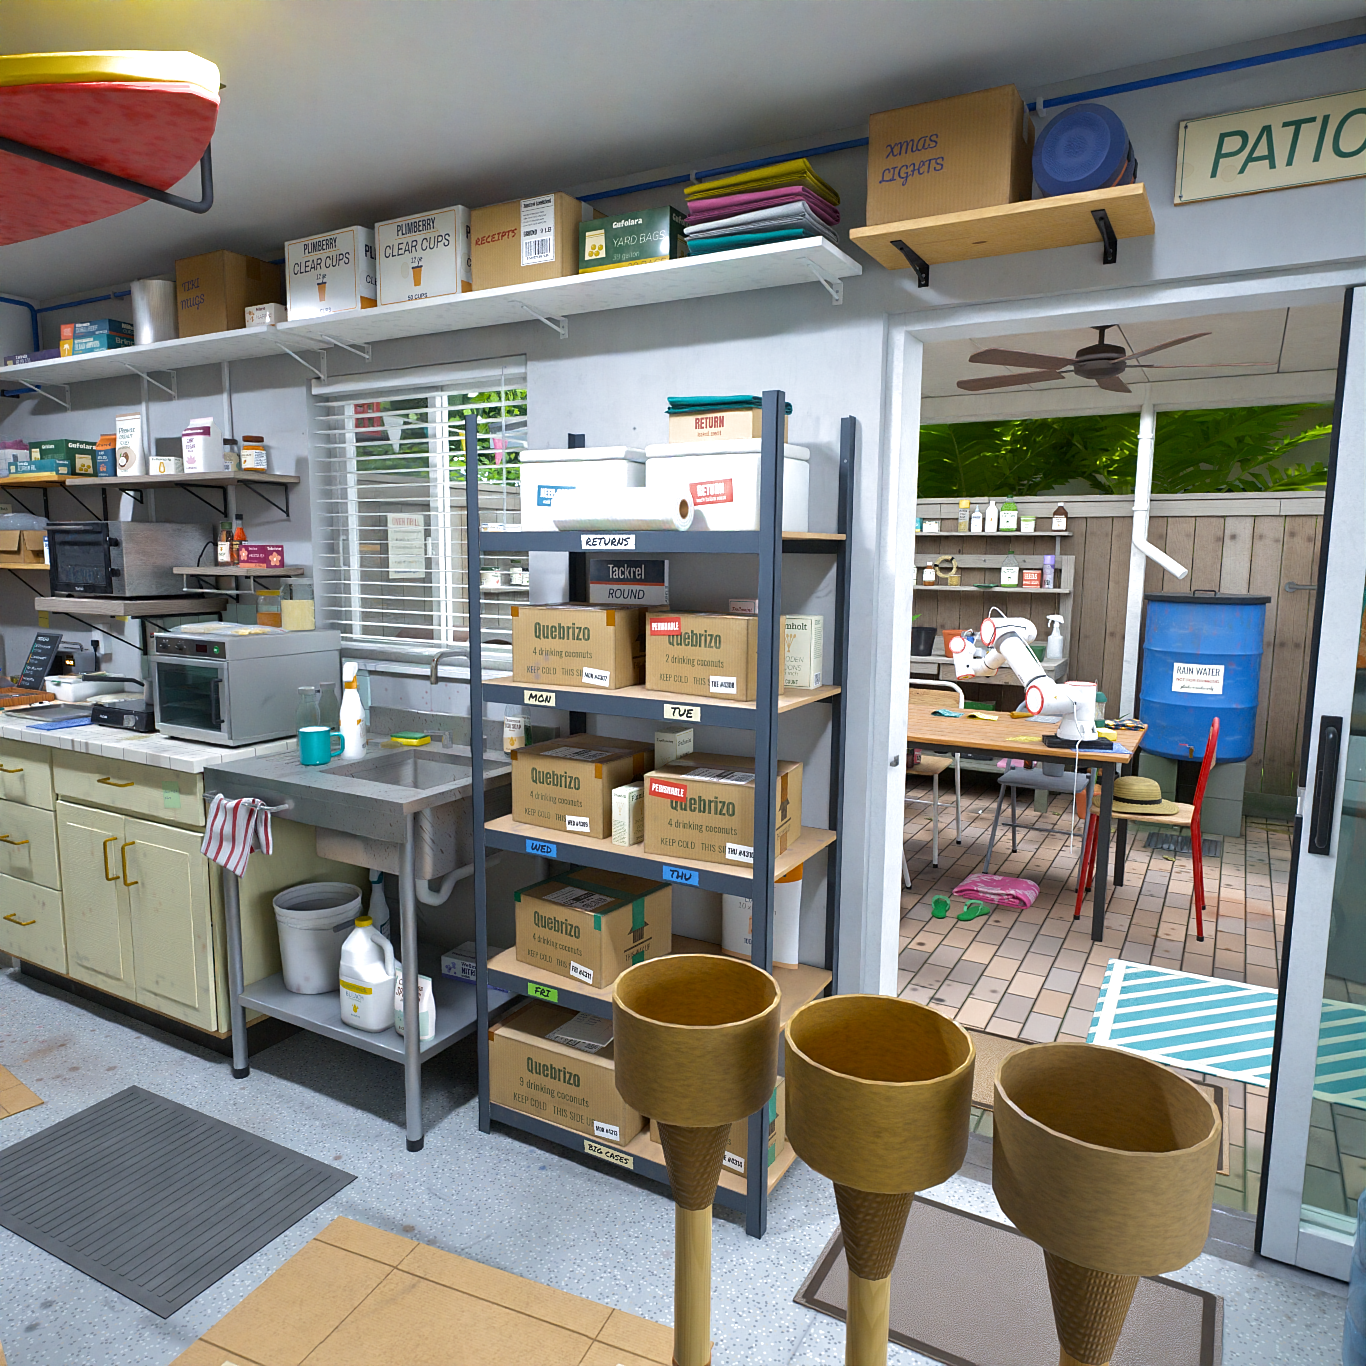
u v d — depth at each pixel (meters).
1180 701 5.234
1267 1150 2.075
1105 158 1.751
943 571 6.398
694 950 2.584
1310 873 1.975
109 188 1.981
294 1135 2.517
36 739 3.034
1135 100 1.938
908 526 2.381
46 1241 2.120
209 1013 2.789
